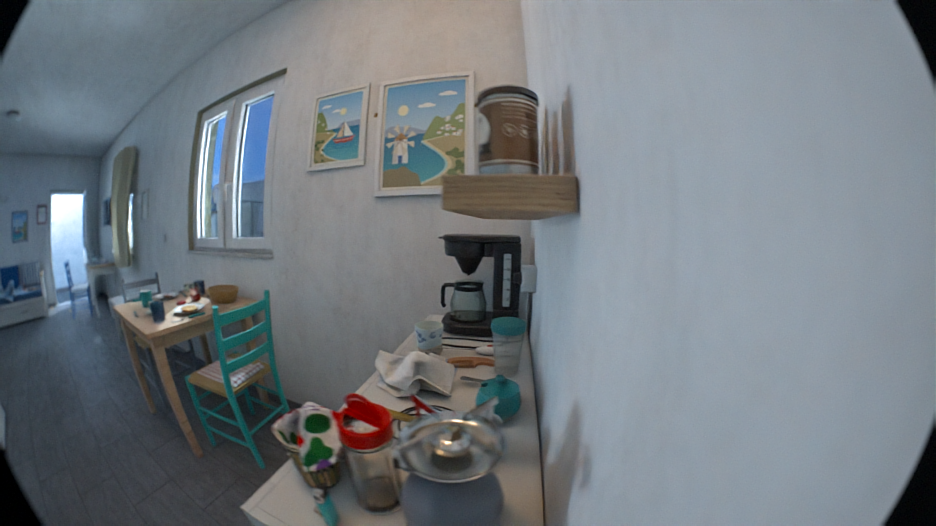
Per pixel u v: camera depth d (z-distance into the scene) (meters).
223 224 1.491
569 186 0.288
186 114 1.481
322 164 1.255
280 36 1.255
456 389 0.612
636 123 0.135
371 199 1.233
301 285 1.349
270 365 1.194
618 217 0.176
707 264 0.079
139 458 0.542
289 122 1.281
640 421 0.113
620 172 0.169
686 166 0.091
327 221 1.284
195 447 0.795
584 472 0.177
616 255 0.180
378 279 1.264
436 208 1.187
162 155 1.590
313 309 1.349
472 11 1.064
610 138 0.182
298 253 1.334
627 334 0.151
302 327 1.377
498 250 0.892
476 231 1.168
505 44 1.062
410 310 1.251
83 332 1.221
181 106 1.497
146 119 1.678
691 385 0.079
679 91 0.085
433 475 0.195
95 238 2.335
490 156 0.329
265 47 1.282
